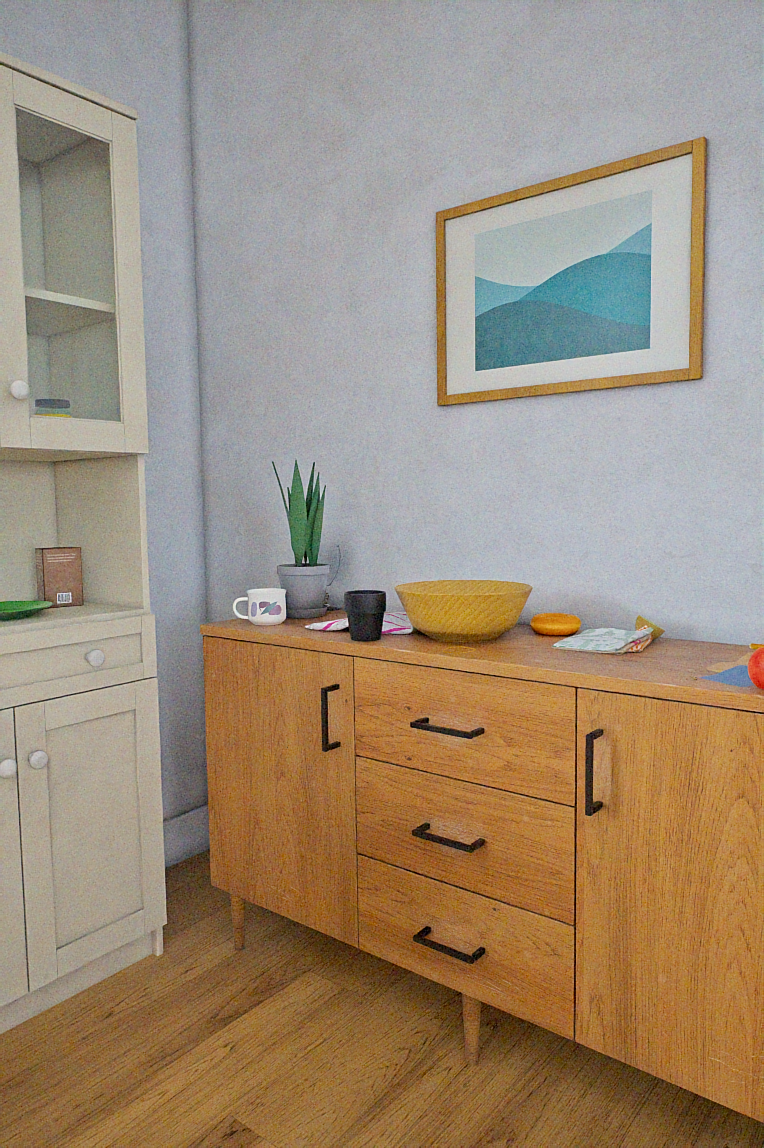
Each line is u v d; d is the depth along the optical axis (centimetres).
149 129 227.7
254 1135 138.2
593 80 162.8
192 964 189.9
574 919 133.7
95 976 182.7
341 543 214.0
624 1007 129.1
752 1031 117.0
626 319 161.5
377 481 204.9
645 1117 140.9
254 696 178.3
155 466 233.8
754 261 146.9
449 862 148.5
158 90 229.5
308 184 211.8
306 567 191.9
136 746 184.5
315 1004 174.1
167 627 239.4
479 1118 141.3
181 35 234.9
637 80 157.4
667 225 155.2
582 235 165.8
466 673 143.1
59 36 205.8
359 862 162.5
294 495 193.0
